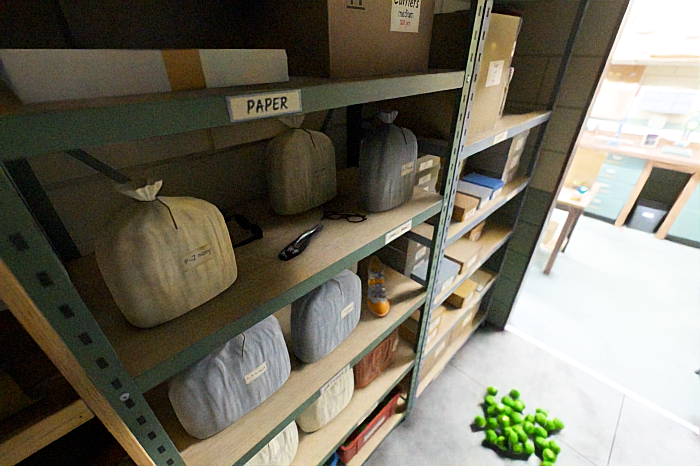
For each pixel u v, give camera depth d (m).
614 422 1.737
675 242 3.344
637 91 3.270
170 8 0.687
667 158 3.086
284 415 0.823
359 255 0.777
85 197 0.705
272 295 0.619
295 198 0.895
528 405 1.819
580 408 1.804
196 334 0.535
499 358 2.094
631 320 2.386
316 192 0.938
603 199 3.615
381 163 0.849
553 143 1.638
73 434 0.665
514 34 1.029
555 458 1.547
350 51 0.600
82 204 0.706
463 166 1.576
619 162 3.388
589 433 1.687
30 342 0.592
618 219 3.588
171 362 0.500
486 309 2.283
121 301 0.507
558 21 1.441
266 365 0.804
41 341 0.411
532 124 1.385
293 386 0.893
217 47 0.782
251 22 0.682
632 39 3.370
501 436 1.632
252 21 0.679
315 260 0.721
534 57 1.558
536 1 1.472
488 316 2.363
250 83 0.500
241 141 0.919
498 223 2.024
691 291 2.671
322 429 1.183
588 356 2.108
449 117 0.996
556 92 1.502
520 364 2.054
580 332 2.286
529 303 2.544
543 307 2.505
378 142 0.834
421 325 1.322
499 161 1.526
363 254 0.789
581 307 2.506
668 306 2.516
